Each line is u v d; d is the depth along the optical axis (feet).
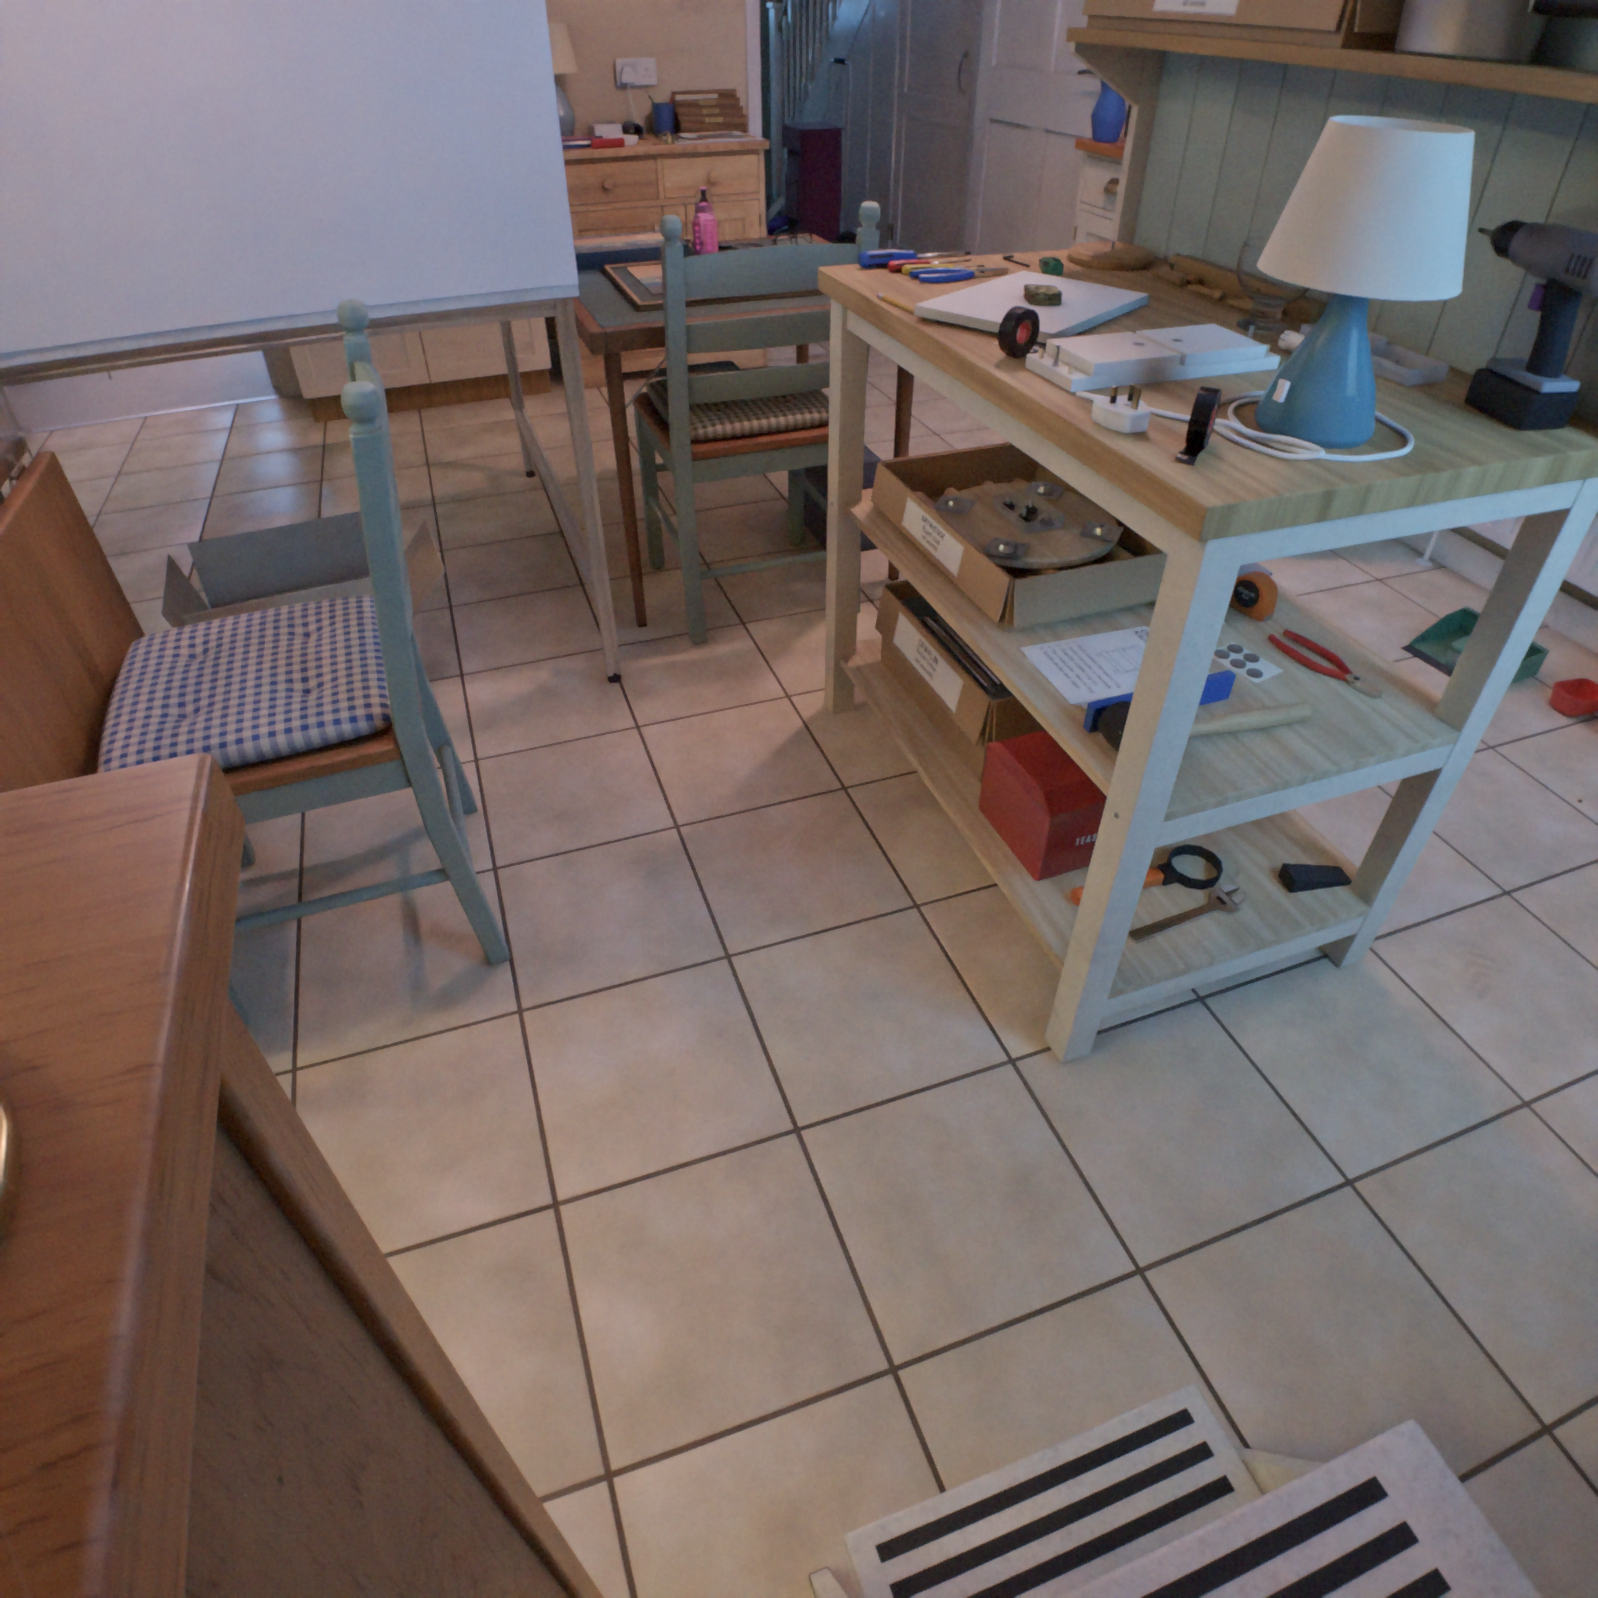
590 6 10.912
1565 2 2.946
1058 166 11.784
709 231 7.821
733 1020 4.942
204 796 0.754
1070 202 11.757
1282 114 4.469
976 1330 3.796
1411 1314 3.803
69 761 4.043
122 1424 0.421
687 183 11.310
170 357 5.044
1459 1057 4.733
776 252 6.010
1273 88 4.477
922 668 5.898
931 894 5.607
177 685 4.369
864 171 17.201
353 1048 4.803
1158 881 4.971
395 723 4.152
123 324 4.836
